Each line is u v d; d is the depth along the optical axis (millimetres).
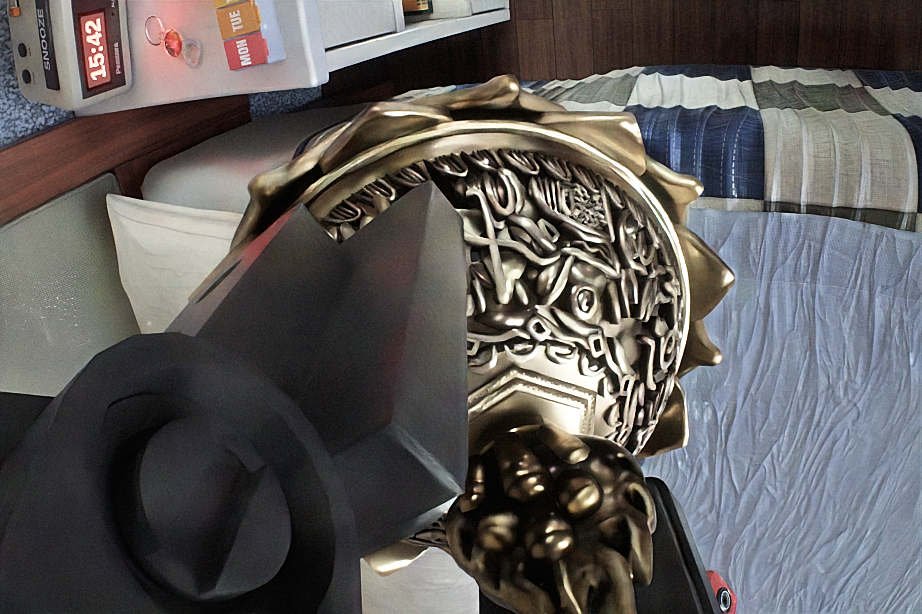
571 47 874
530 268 67
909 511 395
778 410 409
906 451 372
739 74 492
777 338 382
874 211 313
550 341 68
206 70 469
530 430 66
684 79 483
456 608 526
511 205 67
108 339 645
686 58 806
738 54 768
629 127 71
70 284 590
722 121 368
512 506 58
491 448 66
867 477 400
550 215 68
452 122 71
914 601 436
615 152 76
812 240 337
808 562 471
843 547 444
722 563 518
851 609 477
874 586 450
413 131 70
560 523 53
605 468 59
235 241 75
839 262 334
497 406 67
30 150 520
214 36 447
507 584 53
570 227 69
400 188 70
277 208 82
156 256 490
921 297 317
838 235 327
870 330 346
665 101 440
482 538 56
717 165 354
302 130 627
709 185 358
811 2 681
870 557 436
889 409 365
